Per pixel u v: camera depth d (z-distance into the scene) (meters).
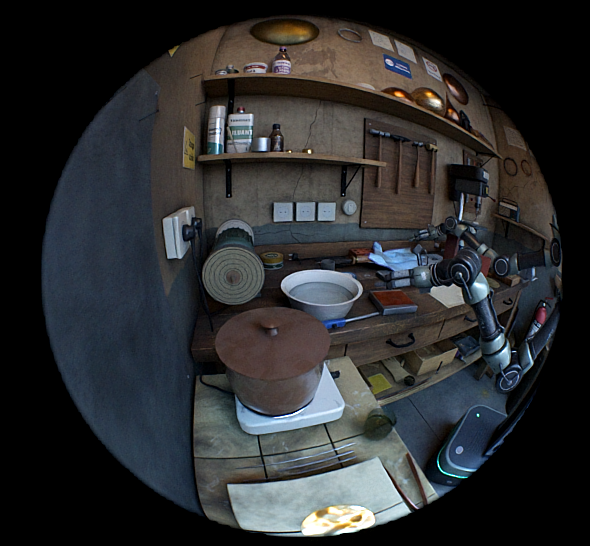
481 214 1.361
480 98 0.952
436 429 0.994
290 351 0.330
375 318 0.639
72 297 0.114
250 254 0.539
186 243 0.461
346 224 1.122
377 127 0.943
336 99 0.828
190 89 0.439
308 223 1.072
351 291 0.697
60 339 0.081
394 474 0.264
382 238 1.205
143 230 0.292
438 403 1.183
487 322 0.412
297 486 0.220
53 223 0.075
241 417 0.347
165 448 0.214
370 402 0.437
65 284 0.103
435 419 1.068
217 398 0.435
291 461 0.311
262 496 0.198
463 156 1.128
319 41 0.685
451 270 0.446
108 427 0.106
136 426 0.167
